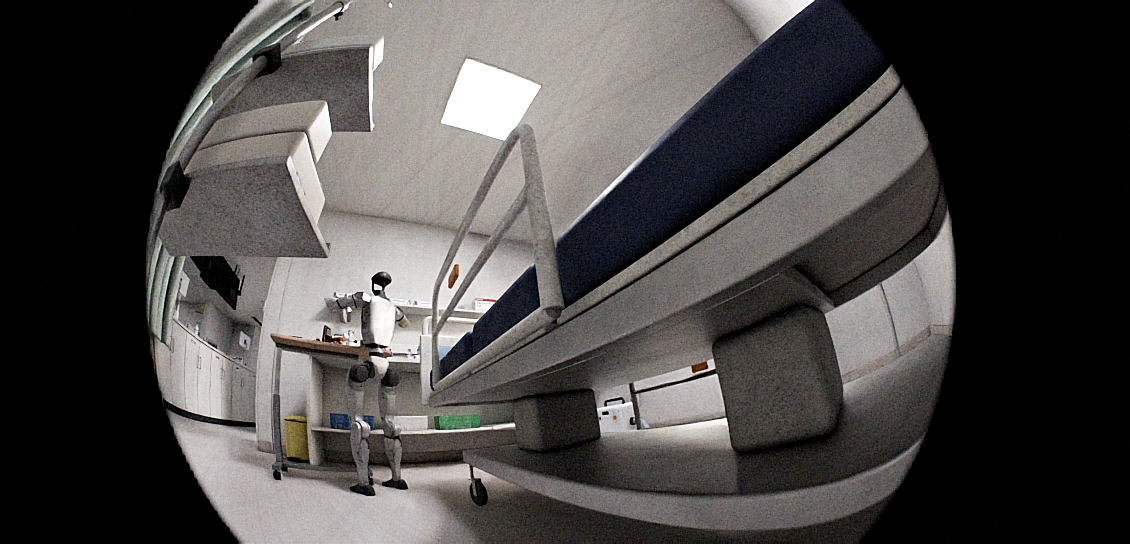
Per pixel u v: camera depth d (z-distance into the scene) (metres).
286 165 0.178
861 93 0.095
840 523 0.198
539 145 2.494
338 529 0.547
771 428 0.343
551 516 0.840
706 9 1.281
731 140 0.203
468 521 0.816
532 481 0.622
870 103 0.084
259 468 0.879
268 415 1.536
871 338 1.062
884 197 0.098
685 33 1.508
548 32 1.524
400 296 2.758
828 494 0.140
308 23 0.254
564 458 0.768
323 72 0.293
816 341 0.314
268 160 0.169
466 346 0.819
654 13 1.380
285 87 0.279
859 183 0.110
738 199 0.199
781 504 0.184
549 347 0.421
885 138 0.081
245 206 0.194
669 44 1.614
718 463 0.381
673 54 1.694
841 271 0.434
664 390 2.552
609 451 0.762
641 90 2.024
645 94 2.061
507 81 1.842
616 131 2.427
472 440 2.506
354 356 1.590
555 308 0.336
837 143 0.124
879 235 0.284
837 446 0.209
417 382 2.492
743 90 0.187
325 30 1.033
